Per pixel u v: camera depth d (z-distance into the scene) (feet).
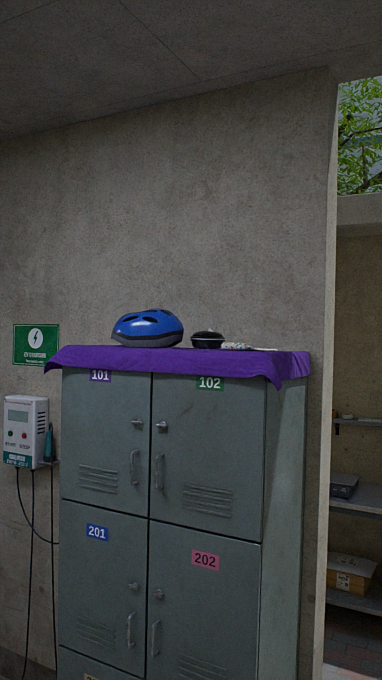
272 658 4.992
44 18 5.027
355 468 11.231
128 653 5.280
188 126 6.642
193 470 4.932
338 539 11.387
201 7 4.814
